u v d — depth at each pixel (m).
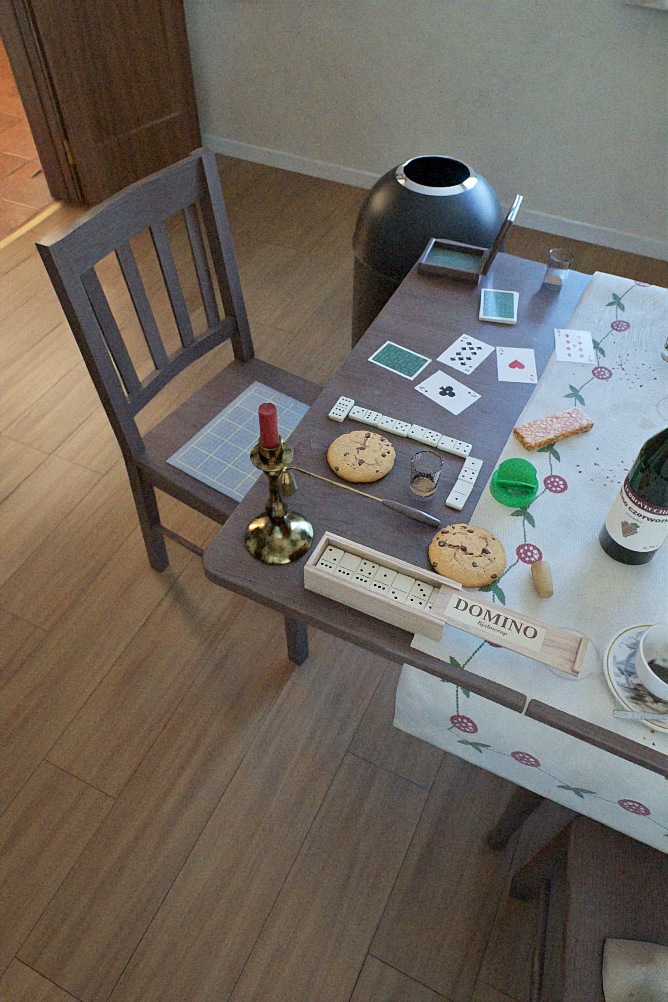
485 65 2.556
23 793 1.481
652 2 2.125
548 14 2.364
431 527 0.971
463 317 1.271
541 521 0.977
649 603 0.895
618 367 1.183
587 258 2.759
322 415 1.110
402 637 0.865
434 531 0.967
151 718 1.584
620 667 0.826
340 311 2.539
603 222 2.760
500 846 1.384
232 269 1.499
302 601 0.897
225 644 1.701
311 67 2.841
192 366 2.346
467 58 2.566
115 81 2.771
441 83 2.665
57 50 2.545
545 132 2.624
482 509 0.990
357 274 1.779
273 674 1.652
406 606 0.838
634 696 0.804
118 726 1.573
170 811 1.459
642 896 0.958
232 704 1.605
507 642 0.811
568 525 0.973
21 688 1.628
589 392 1.144
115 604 1.770
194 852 1.410
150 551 1.765
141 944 1.311
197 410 1.556
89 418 2.190
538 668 0.833
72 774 1.506
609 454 1.058
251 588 0.909
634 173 2.588
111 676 1.648
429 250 1.369
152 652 1.687
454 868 1.393
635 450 1.063
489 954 1.302
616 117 2.487
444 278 1.348
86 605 1.768
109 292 2.609
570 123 2.566
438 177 1.808
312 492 1.011
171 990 1.266
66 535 1.905
